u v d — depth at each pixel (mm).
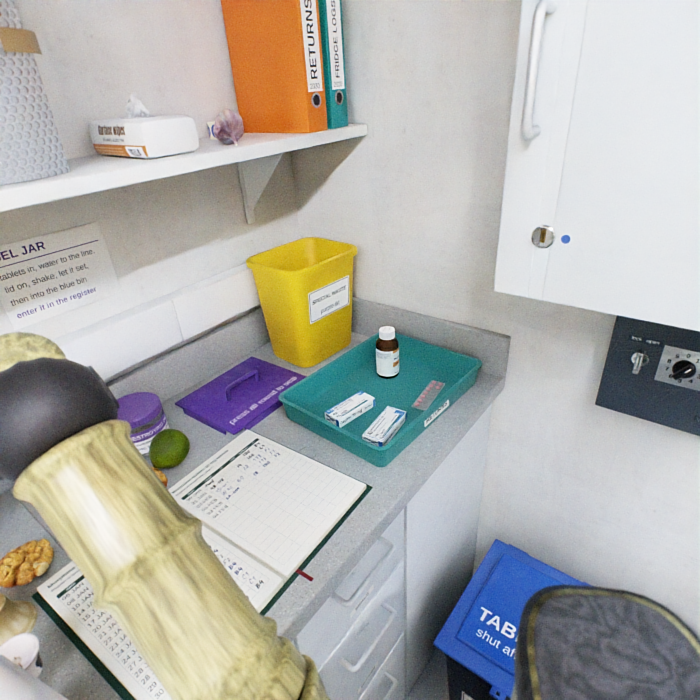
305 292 1051
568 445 1065
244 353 1236
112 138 746
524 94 526
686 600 1048
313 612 656
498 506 1284
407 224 1079
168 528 344
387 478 827
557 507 1160
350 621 827
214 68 982
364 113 1026
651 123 499
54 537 766
